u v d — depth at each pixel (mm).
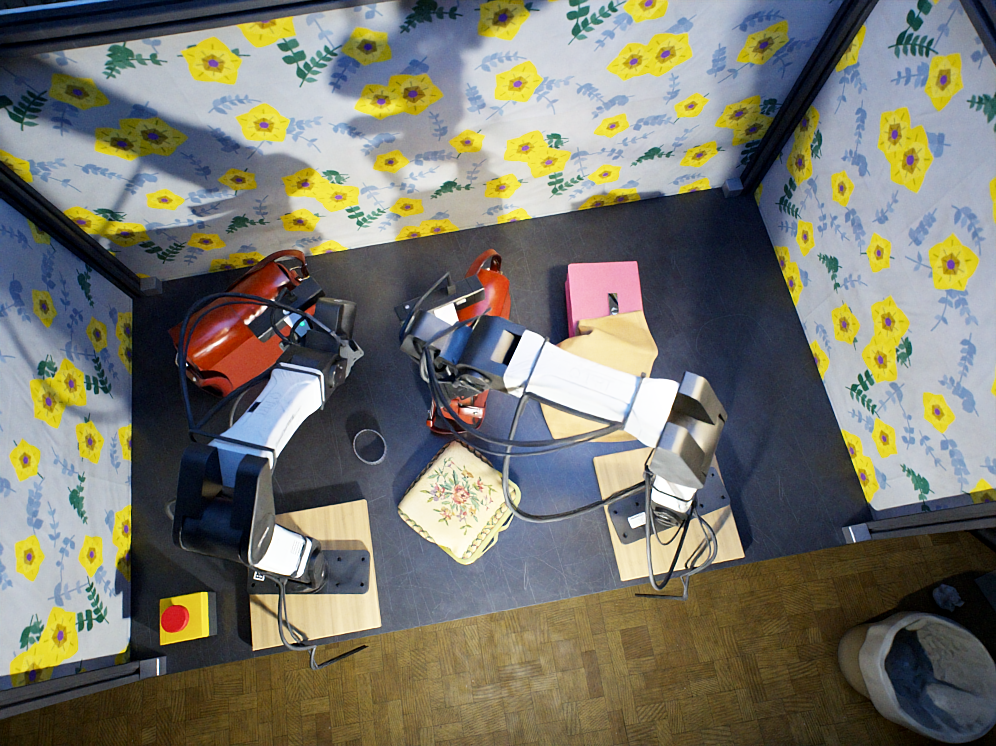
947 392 867
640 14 851
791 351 1184
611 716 1660
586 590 1056
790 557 1779
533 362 709
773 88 1042
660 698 1671
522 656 1711
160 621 1003
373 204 1148
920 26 806
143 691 1703
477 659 1711
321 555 961
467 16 806
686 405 693
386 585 1065
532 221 1285
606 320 1125
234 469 707
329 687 1697
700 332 1200
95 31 710
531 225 1282
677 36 900
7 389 867
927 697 1525
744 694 1670
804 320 1189
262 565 801
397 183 1103
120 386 1151
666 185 1261
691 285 1232
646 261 1250
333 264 1263
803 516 1087
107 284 1167
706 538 983
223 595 1065
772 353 1183
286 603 1042
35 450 901
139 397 1182
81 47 718
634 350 1106
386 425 1154
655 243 1263
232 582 1071
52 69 772
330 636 1041
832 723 1645
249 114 894
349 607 1038
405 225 1231
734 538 1060
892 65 862
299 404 802
